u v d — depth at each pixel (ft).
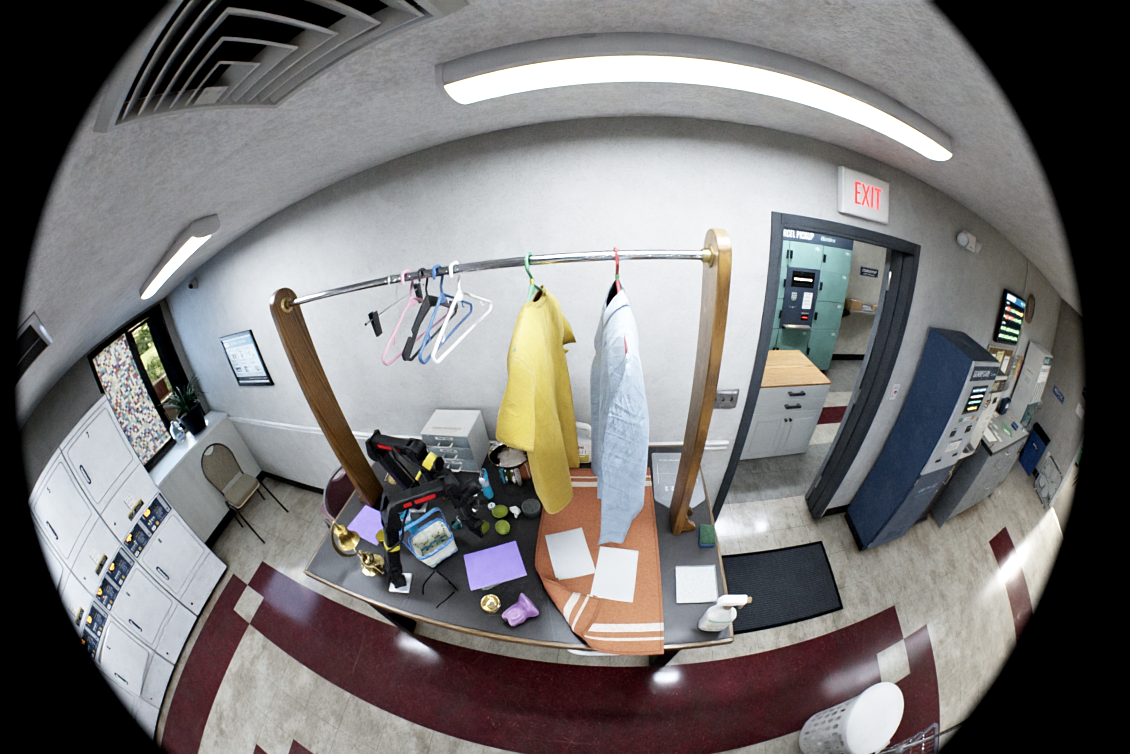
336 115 1.589
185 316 6.070
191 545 4.581
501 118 2.909
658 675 4.212
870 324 11.130
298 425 7.166
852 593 4.177
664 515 4.273
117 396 4.014
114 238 0.720
